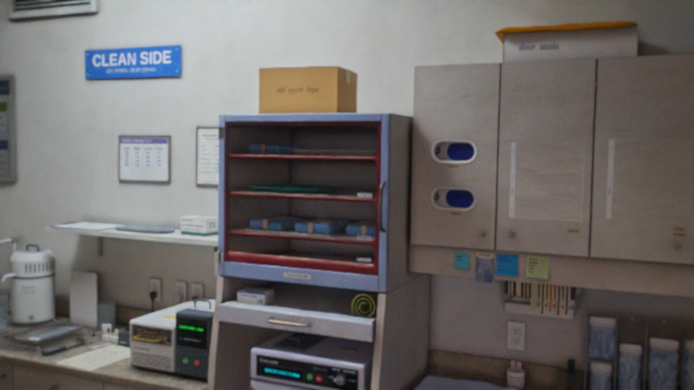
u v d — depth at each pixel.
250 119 2.462
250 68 3.094
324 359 2.338
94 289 3.364
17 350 2.990
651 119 2.120
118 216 3.457
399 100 2.809
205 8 3.178
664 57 2.097
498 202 2.327
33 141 3.673
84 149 3.528
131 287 3.446
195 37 3.209
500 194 2.323
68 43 3.535
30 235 3.718
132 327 2.737
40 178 3.666
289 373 2.385
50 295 3.450
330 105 2.487
